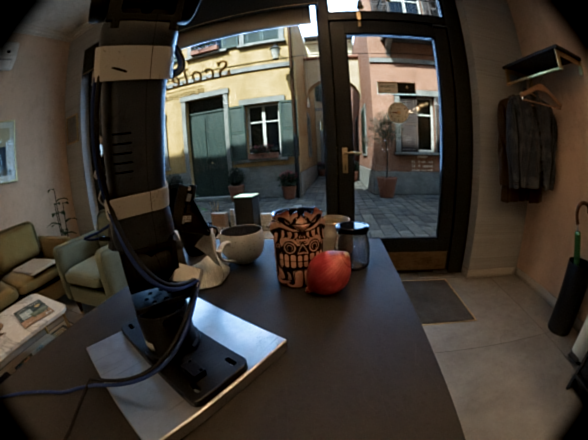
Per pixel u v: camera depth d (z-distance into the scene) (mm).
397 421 181
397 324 324
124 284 1496
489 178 1667
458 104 1662
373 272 486
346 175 1985
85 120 2134
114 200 177
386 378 236
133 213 194
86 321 332
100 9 103
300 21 1654
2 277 1290
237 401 219
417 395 206
